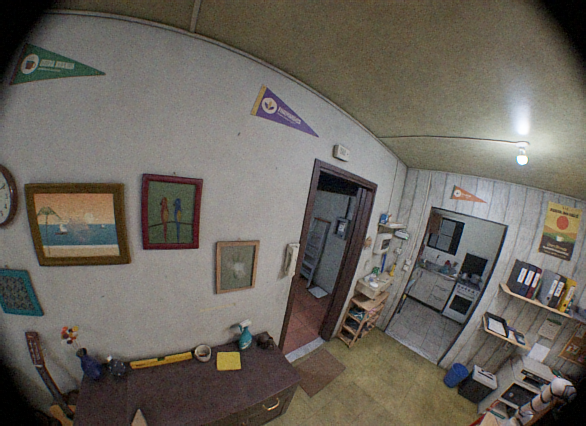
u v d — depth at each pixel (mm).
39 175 216
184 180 603
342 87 786
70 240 338
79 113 272
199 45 458
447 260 2882
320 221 3447
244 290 950
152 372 551
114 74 307
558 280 459
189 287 734
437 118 757
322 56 568
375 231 1831
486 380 749
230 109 649
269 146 821
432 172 1784
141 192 519
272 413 769
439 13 198
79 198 346
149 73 392
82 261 376
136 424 253
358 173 1346
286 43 512
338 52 522
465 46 254
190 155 609
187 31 394
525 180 807
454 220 2906
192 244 688
